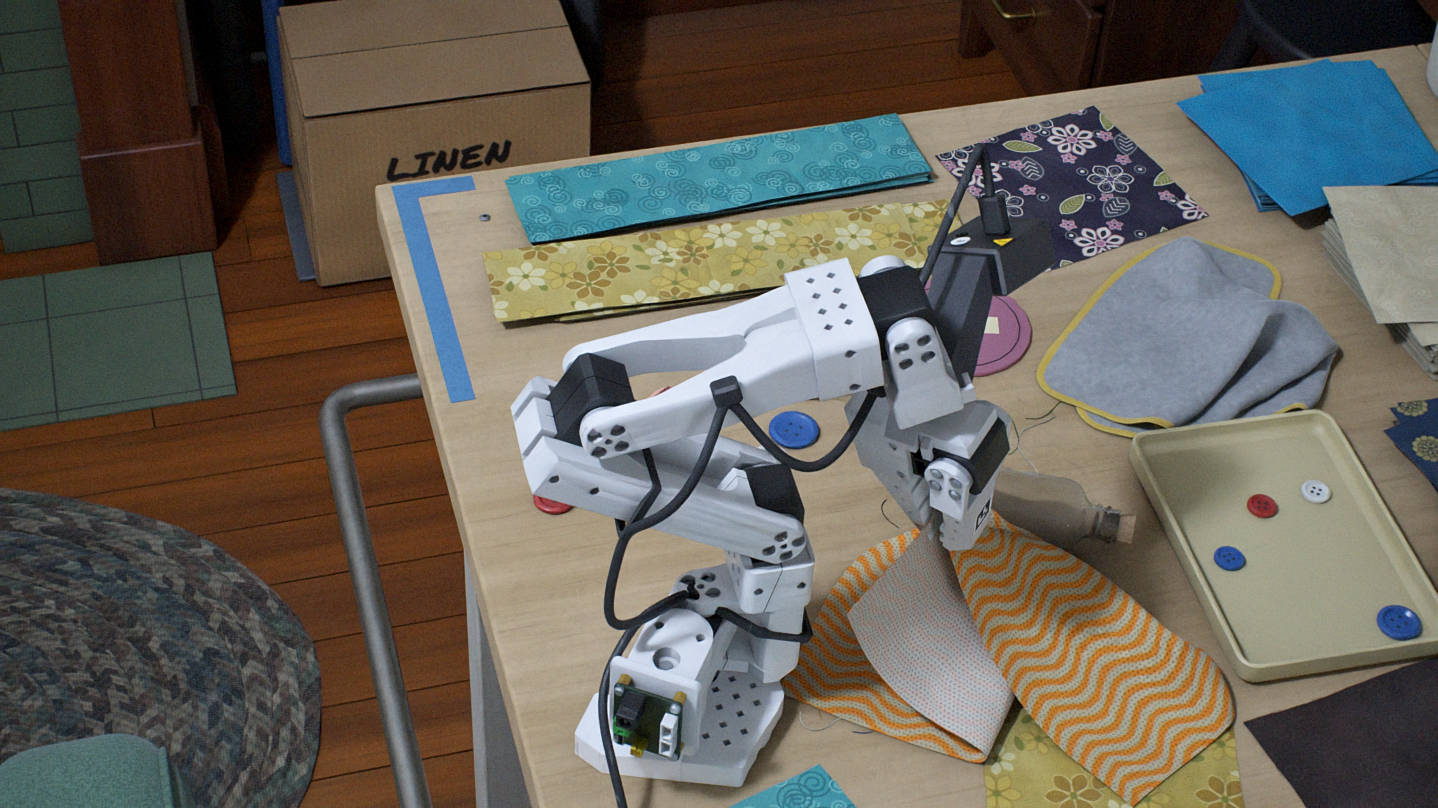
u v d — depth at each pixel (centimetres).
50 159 254.6
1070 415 128.1
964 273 103.0
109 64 243.9
